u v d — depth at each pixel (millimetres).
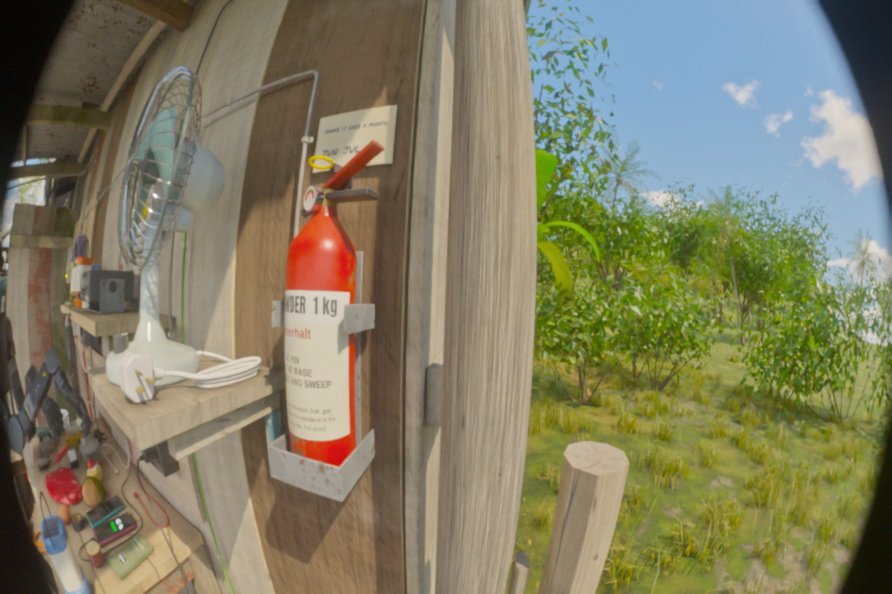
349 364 316
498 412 262
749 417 2761
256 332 407
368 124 364
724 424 2953
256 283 404
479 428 264
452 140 295
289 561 424
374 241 376
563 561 263
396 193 370
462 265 270
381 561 396
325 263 283
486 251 257
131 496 396
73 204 763
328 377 291
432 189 396
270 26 391
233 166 406
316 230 287
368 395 385
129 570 203
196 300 427
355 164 289
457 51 280
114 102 517
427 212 369
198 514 435
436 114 394
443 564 291
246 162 406
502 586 284
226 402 266
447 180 558
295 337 281
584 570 250
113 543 219
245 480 426
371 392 384
